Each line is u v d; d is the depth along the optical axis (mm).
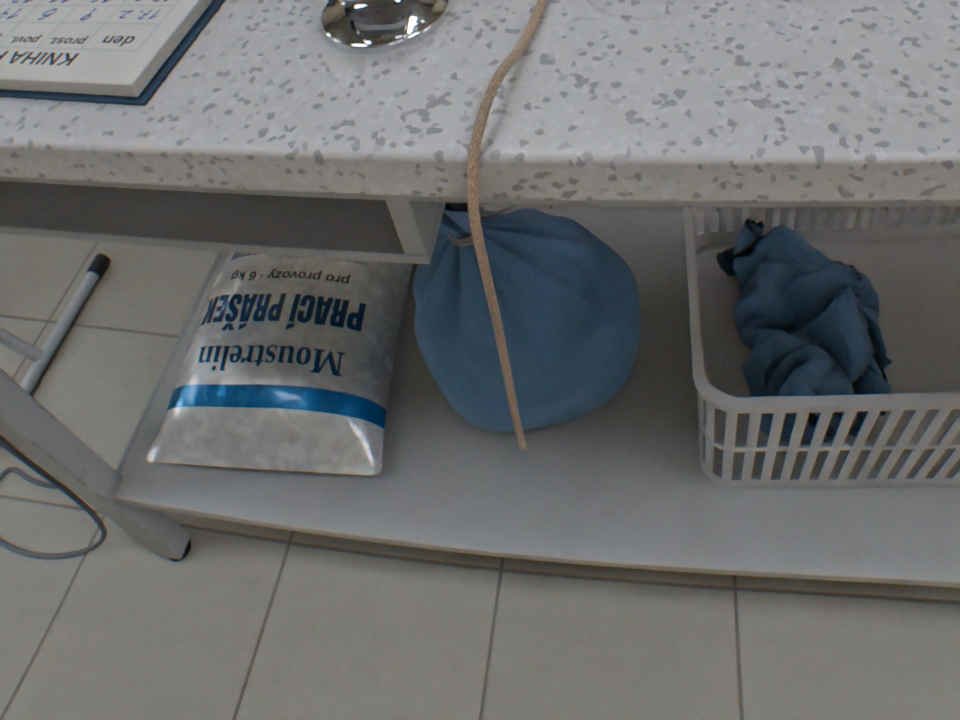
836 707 793
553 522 793
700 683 825
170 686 876
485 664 864
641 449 845
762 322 882
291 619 922
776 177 299
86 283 1358
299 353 891
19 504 1068
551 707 824
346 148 324
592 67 346
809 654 833
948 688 794
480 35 374
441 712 831
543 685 842
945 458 785
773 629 858
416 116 334
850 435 821
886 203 358
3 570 999
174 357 1001
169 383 970
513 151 312
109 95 366
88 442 1137
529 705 828
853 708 791
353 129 332
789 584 893
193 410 873
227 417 862
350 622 914
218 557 989
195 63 383
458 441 877
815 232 1019
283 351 893
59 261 1436
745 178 301
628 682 834
